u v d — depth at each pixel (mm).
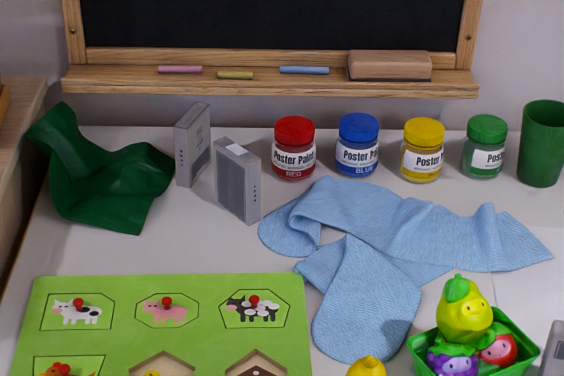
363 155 1140
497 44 1219
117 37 1192
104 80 1157
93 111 1271
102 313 934
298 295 964
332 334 927
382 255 1034
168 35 1191
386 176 1173
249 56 1203
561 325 823
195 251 1037
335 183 1138
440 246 1045
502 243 1056
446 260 1025
